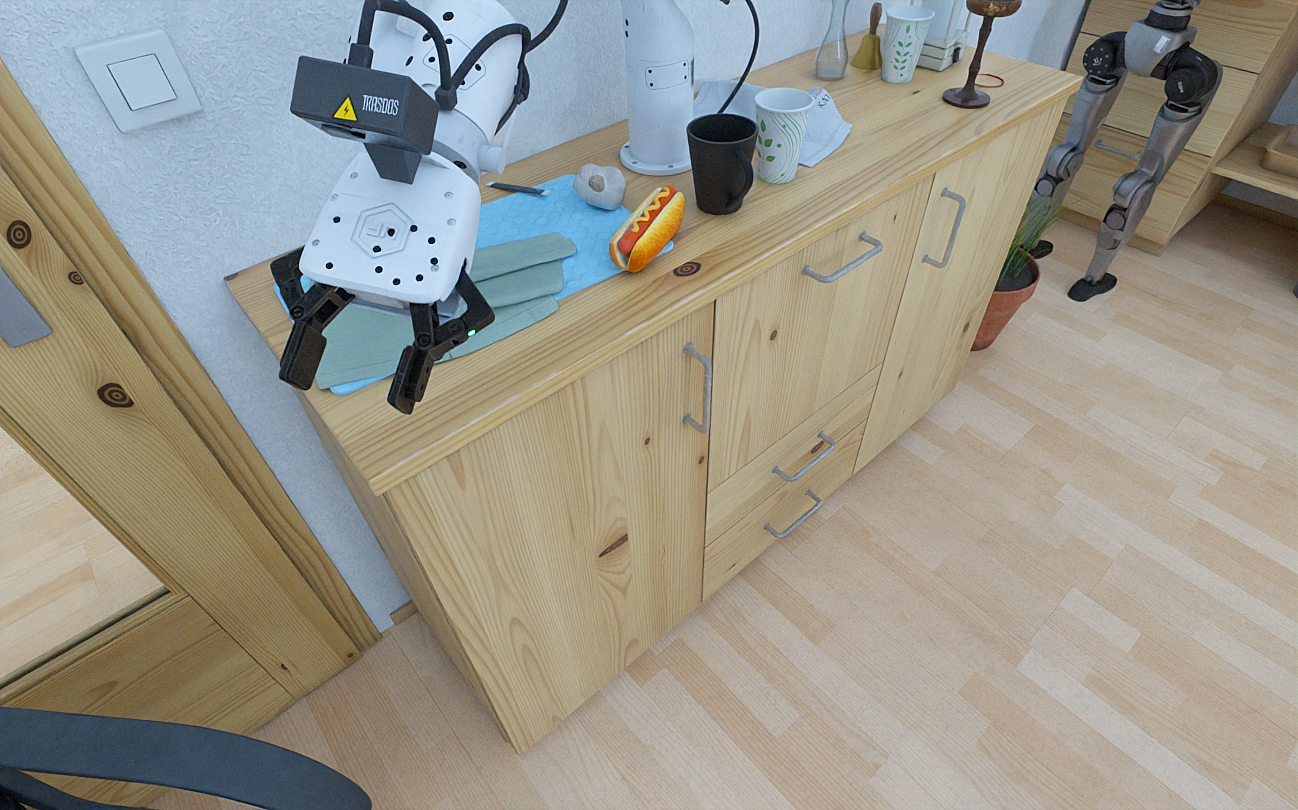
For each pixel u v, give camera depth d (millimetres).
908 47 1168
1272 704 1277
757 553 1436
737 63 1249
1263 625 1386
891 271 1137
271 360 958
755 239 870
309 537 1156
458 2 481
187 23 699
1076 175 2318
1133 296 2161
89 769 620
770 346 997
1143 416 1800
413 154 439
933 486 1661
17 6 611
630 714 1307
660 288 802
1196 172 2053
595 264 834
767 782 1215
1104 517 1582
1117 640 1375
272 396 988
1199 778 1194
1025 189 1353
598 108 1100
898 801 1187
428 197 455
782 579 1499
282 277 462
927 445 1753
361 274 440
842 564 1520
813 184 966
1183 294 2161
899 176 976
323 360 722
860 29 1429
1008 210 1351
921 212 1094
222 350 904
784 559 1534
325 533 1193
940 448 1745
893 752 1243
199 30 709
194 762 630
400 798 1214
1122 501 1612
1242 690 1297
